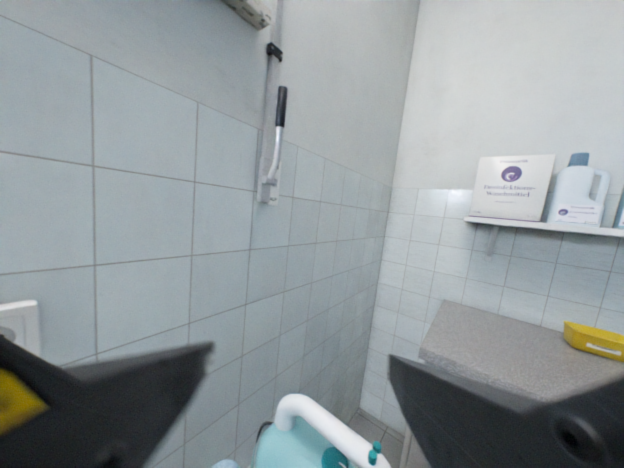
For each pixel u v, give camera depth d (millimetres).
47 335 328
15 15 266
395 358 93
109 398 52
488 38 1097
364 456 313
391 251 1414
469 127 1156
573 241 961
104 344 383
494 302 1125
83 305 354
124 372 55
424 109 1273
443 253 1247
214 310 542
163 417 69
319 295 917
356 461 316
